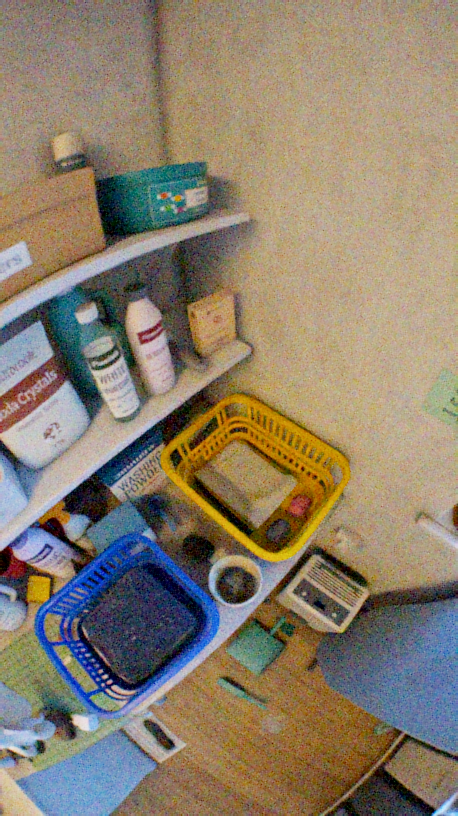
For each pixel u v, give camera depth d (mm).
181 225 370
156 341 474
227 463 838
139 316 431
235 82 295
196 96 352
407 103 188
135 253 325
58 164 321
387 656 565
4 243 210
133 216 341
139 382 582
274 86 271
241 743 753
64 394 423
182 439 753
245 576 661
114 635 465
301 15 142
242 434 921
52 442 430
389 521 721
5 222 196
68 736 289
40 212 223
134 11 169
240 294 644
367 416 584
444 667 348
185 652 442
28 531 498
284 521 721
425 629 527
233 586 617
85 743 298
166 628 471
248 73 270
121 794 303
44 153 315
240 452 862
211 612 458
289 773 594
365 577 1042
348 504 825
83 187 242
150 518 779
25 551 473
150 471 752
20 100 204
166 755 674
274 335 648
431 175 241
